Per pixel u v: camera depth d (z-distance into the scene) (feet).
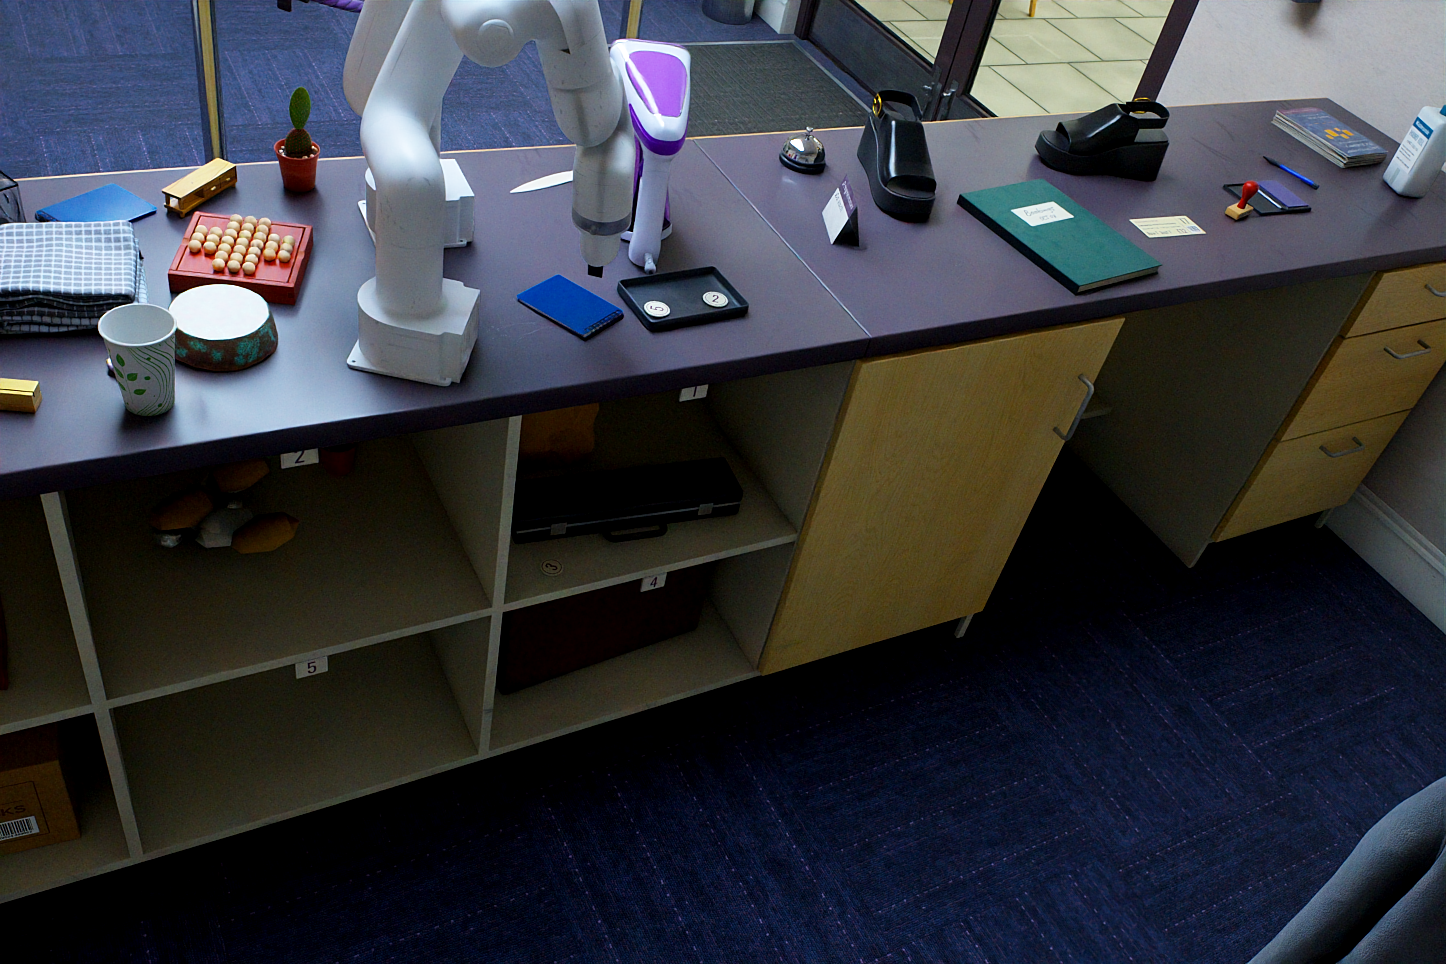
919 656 8.571
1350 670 9.320
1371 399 9.163
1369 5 9.478
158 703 6.774
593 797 7.233
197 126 11.938
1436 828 2.715
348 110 12.734
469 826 6.945
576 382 5.293
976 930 7.075
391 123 4.734
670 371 5.501
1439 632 9.855
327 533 6.263
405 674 7.225
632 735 7.609
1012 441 7.220
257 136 12.011
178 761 6.538
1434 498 9.789
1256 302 8.839
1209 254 7.356
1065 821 7.767
